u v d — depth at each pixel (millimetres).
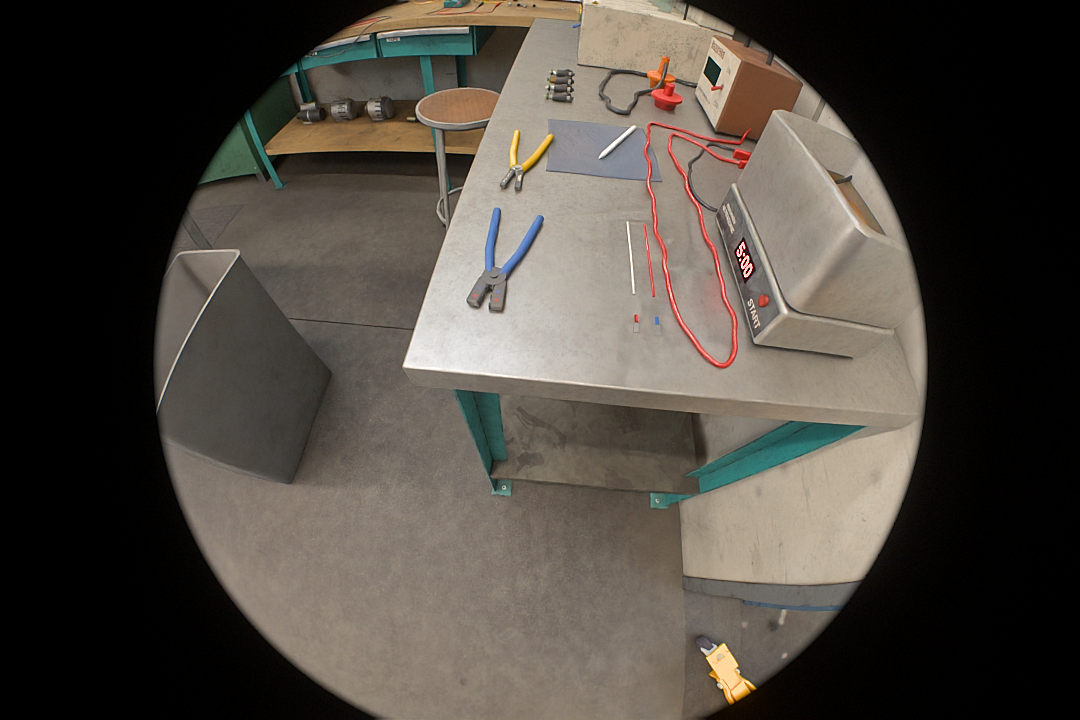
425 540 1050
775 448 633
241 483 1080
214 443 749
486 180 518
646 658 912
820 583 506
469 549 1046
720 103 626
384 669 855
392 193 1910
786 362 380
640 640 938
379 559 1010
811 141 363
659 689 866
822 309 314
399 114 1897
